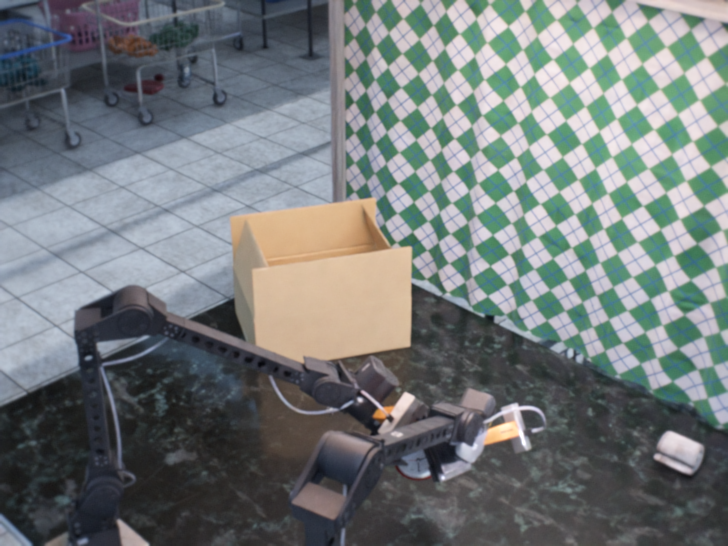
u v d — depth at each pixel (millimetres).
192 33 6541
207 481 2290
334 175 3070
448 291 2970
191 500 2237
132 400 2543
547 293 2719
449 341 2773
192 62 7407
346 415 2495
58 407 2518
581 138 2475
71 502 2060
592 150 2460
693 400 2525
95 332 1823
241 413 2500
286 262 2866
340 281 2593
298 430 2445
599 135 2429
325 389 1998
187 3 7367
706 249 2344
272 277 2531
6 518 2187
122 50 6155
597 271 2571
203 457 2359
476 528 2167
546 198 2604
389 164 2939
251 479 2296
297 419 2481
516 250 2750
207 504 2226
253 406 2524
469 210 2814
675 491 2267
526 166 2610
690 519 2192
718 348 2388
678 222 2353
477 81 2624
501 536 2147
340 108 2972
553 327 2759
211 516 2195
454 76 2670
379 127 2920
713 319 2388
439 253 2947
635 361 2589
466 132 2720
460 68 2650
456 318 2872
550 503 2233
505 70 2560
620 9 2267
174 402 2537
